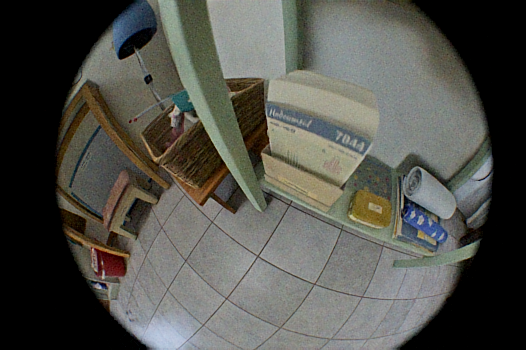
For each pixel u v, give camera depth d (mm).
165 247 402
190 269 358
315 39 197
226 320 225
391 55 117
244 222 488
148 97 449
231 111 157
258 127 429
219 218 500
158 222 477
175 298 247
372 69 182
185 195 572
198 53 73
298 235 445
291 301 290
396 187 286
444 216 113
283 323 226
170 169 207
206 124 154
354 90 132
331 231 438
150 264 325
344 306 236
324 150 173
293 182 264
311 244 419
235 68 388
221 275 358
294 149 213
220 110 140
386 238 212
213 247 427
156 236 430
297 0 91
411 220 167
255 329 205
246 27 222
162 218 492
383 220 205
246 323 225
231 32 248
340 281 312
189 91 111
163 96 548
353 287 282
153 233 436
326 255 386
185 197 564
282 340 162
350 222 257
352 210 239
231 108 154
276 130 203
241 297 304
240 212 513
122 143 268
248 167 262
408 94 157
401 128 236
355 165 156
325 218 472
